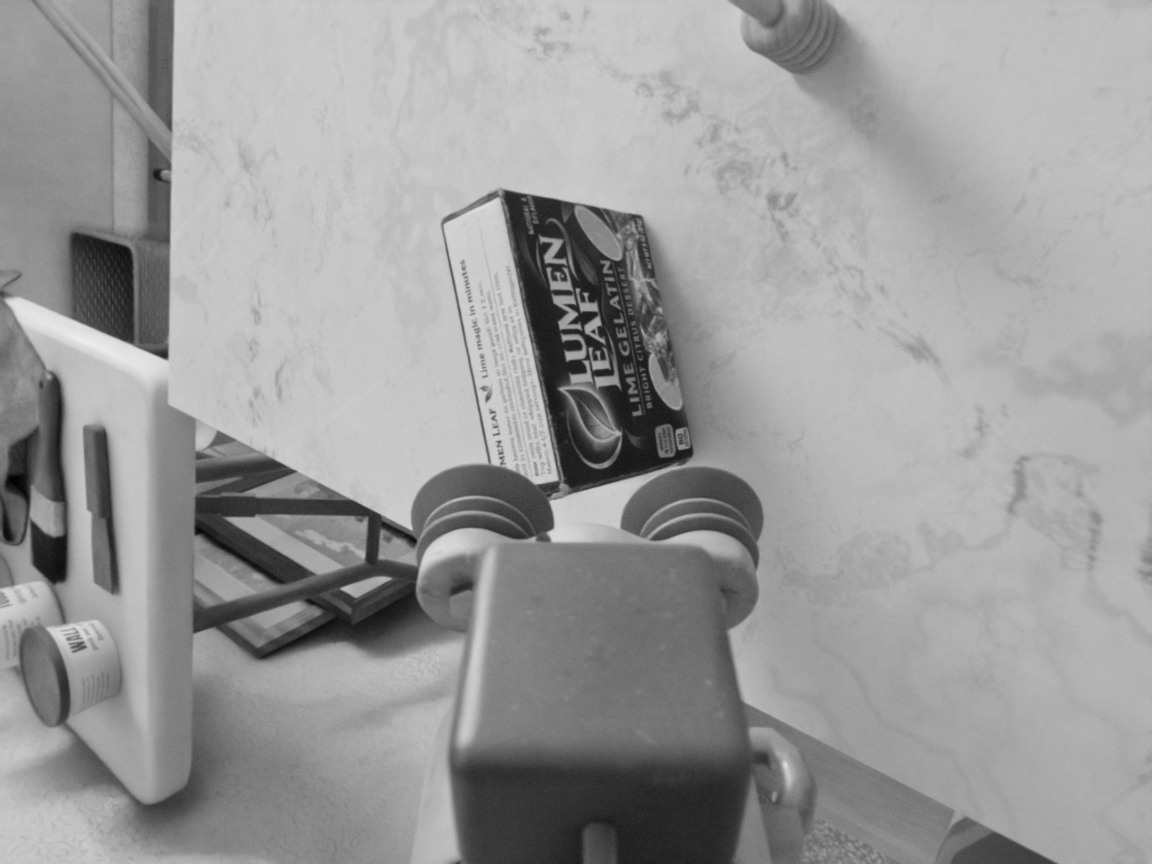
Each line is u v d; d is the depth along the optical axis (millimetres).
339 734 990
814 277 245
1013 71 207
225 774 896
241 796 868
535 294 225
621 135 280
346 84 363
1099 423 205
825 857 1172
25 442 860
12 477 904
